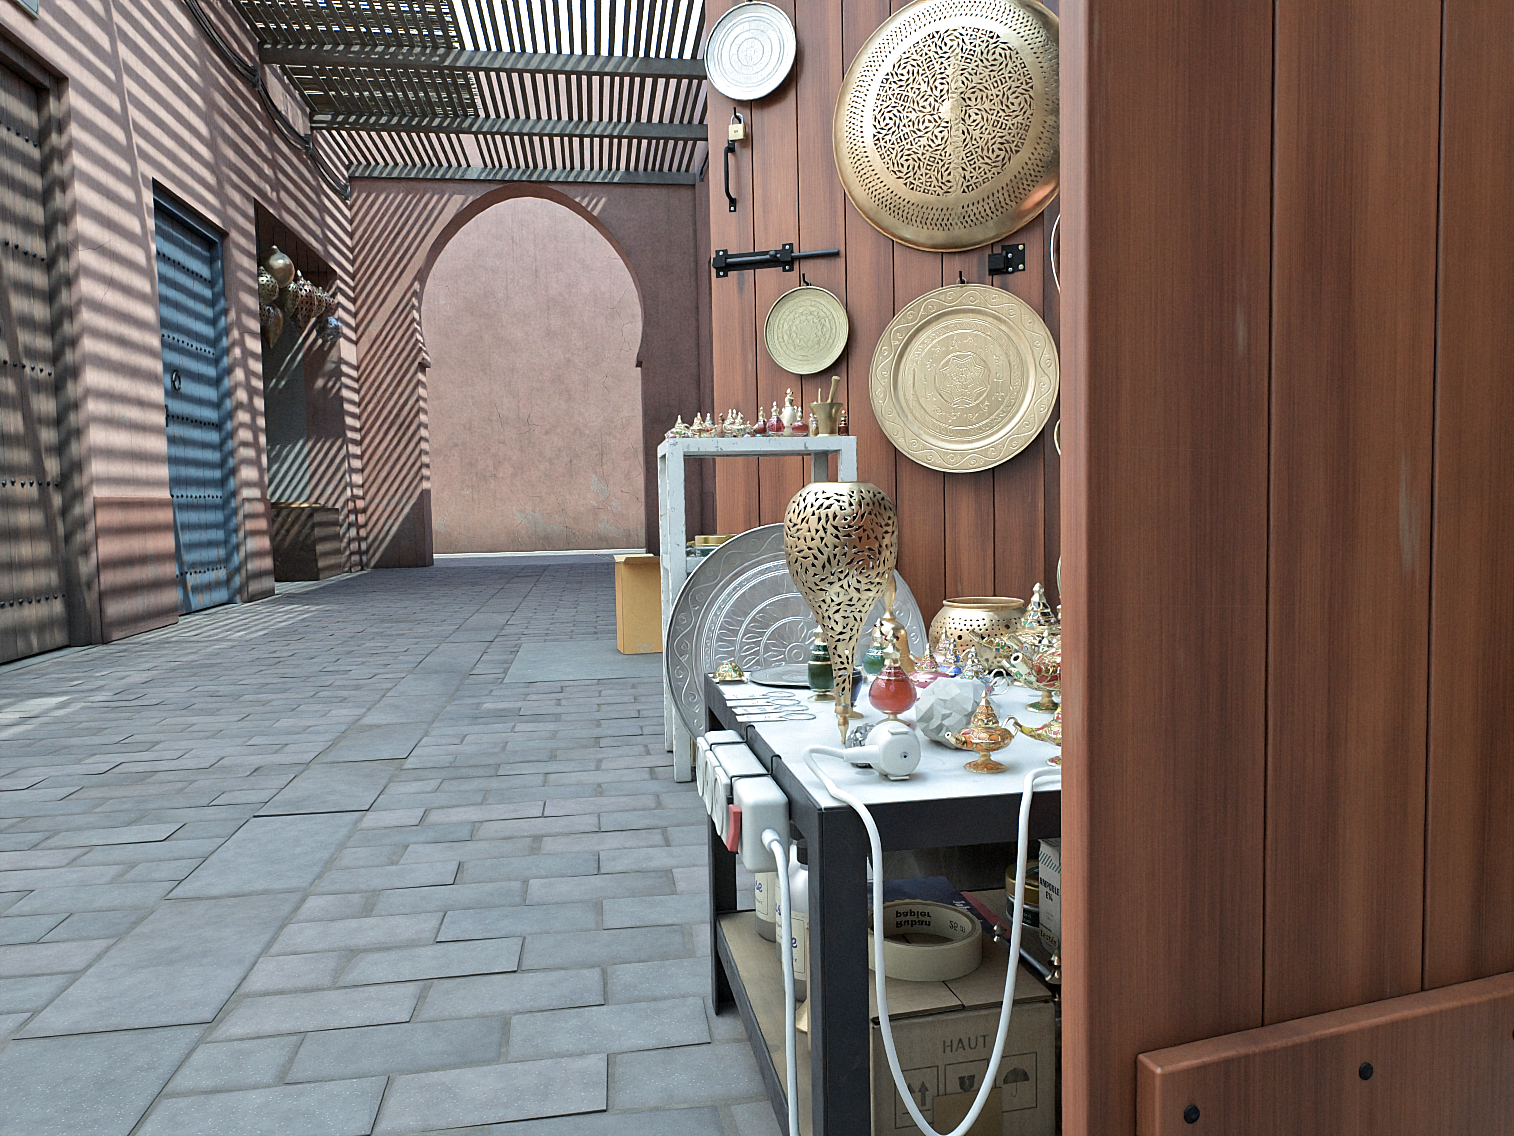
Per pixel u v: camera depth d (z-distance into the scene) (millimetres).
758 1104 966
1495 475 577
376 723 2711
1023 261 2308
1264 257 520
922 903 821
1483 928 593
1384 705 561
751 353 2507
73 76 4351
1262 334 523
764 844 691
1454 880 584
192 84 5679
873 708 929
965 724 759
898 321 2369
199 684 3371
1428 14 545
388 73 7455
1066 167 499
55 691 3294
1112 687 506
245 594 6328
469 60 7052
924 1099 700
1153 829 518
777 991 964
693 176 9770
